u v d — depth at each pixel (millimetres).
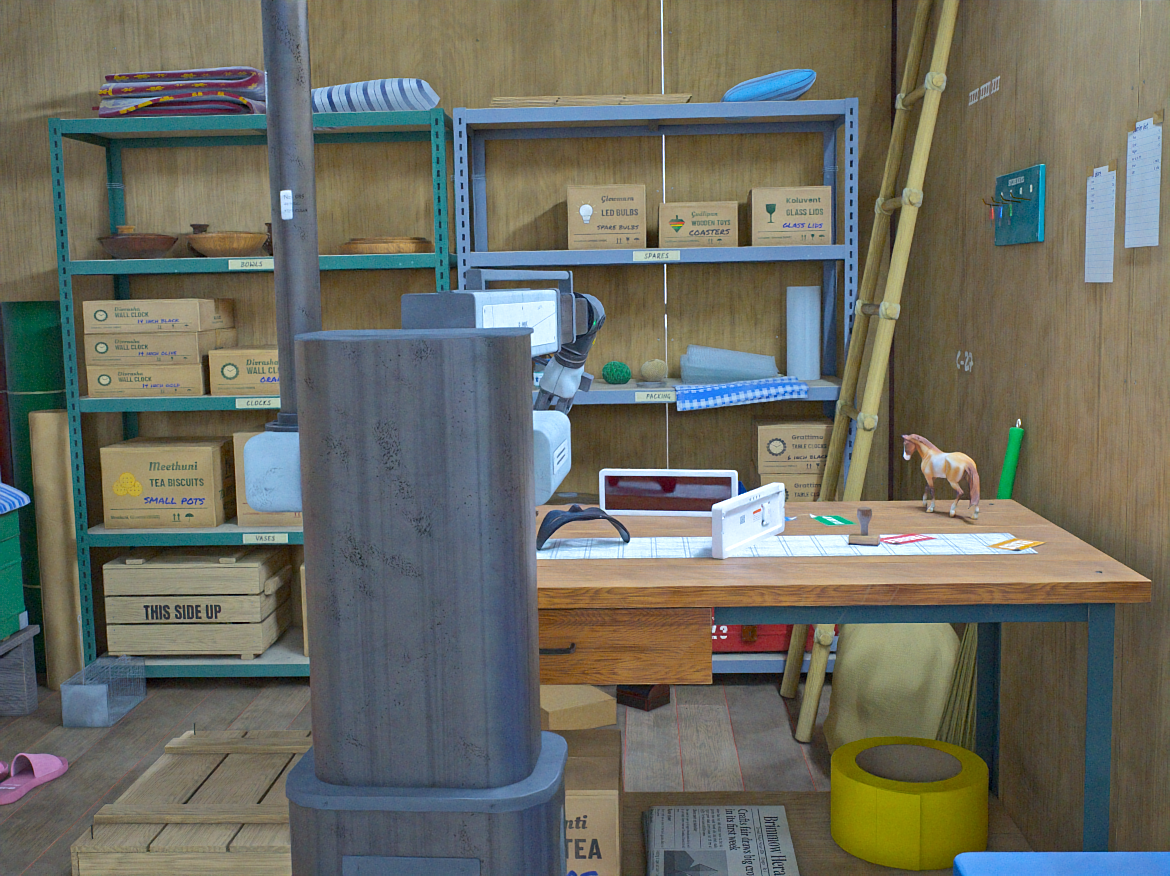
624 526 2306
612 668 2048
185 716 3874
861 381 4345
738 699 3929
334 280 4373
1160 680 2130
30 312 4204
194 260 3922
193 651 4108
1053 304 2652
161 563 4095
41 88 4335
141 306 3977
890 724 3135
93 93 4330
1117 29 2276
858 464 3444
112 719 3809
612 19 4237
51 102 4339
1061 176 2589
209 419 4445
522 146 4296
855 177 3815
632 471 2610
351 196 4337
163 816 2237
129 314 3980
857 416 3529
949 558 2165
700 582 2028
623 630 2040
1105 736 2053
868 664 3164
